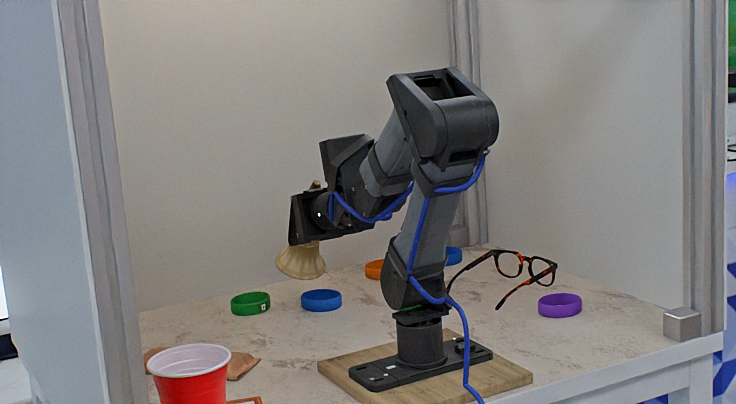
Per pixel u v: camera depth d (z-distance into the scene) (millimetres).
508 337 1568
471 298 1747
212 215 1823
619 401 1478
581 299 1651
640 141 1626
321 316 1712
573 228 1810
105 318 1103
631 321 1597
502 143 1955
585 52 1706
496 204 2007
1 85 1369
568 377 1415
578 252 1809
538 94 1834
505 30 1889
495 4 1902
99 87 1061
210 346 1289
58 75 1050
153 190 1767
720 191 1488
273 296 1826
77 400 1259
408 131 1273
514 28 1864
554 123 1808
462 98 1257
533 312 1663
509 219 1976
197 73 1769
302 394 1420
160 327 1713
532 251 1928
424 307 1445
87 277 1088
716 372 2708
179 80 1756
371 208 1452
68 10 1035
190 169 1791
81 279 1117
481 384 1374
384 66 1931
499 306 1683
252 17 1798
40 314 1397
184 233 1805
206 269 1834
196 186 1801
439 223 1334
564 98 1773
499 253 1839
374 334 1618
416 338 1403
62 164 1105
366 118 1931
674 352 1498
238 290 1869
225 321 1720
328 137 1902
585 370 1433
